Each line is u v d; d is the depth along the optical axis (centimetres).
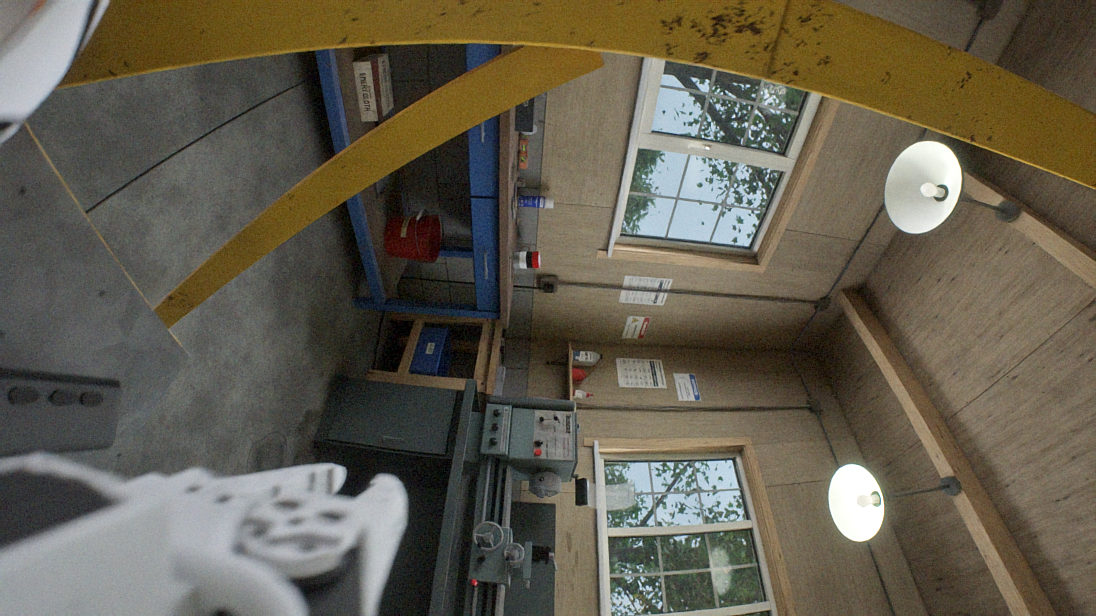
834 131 184.5
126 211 67.5
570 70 30.9
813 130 188.5
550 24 26.9
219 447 101.6
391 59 170.1
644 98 189.8
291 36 26.4
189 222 87.9
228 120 97.0
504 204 158.2
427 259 202.9
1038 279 130.0
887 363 213.1
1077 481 103.2
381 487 11.7
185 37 25.2
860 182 204.1
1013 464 132.6
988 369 154.0
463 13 26.2
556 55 30.1
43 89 5.5
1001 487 136.3
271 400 131.7
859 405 252.9
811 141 191.1
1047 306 125.3
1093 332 104.8
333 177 38.0
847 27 24.6
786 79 28.3
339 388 185.1
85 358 18.3
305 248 152.8
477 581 135.3
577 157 207.4
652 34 27.0
